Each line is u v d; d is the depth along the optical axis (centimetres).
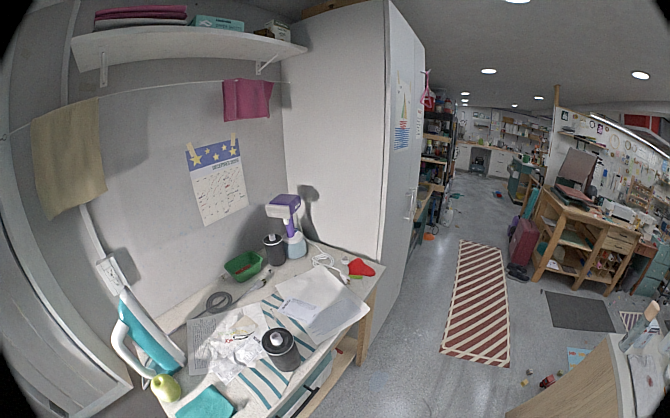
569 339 85.4
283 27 57.8
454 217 306.7
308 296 67.9
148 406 35.0
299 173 93.0
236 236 79.5
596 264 111.1
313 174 88.8
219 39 38.6
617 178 103.5
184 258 59.7
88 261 28.0
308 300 66.2
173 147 50.1
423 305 160.0
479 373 94.0
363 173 75.9
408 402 86.6
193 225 61.8
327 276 77.2
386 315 141.1
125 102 32.1
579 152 113.9
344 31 57.8
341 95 68.7
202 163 60.6
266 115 67.2
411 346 125.2
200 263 65.9
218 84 56.9
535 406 41.2
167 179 50.6
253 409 31.0
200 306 58.4
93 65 17.5
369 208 80.0
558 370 67.7
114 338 21.1
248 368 41.4
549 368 73.6
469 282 177.7
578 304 111.2
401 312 155.5
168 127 46.8
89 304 26.2
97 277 30.4
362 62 60.0
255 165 81.1
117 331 22.6
